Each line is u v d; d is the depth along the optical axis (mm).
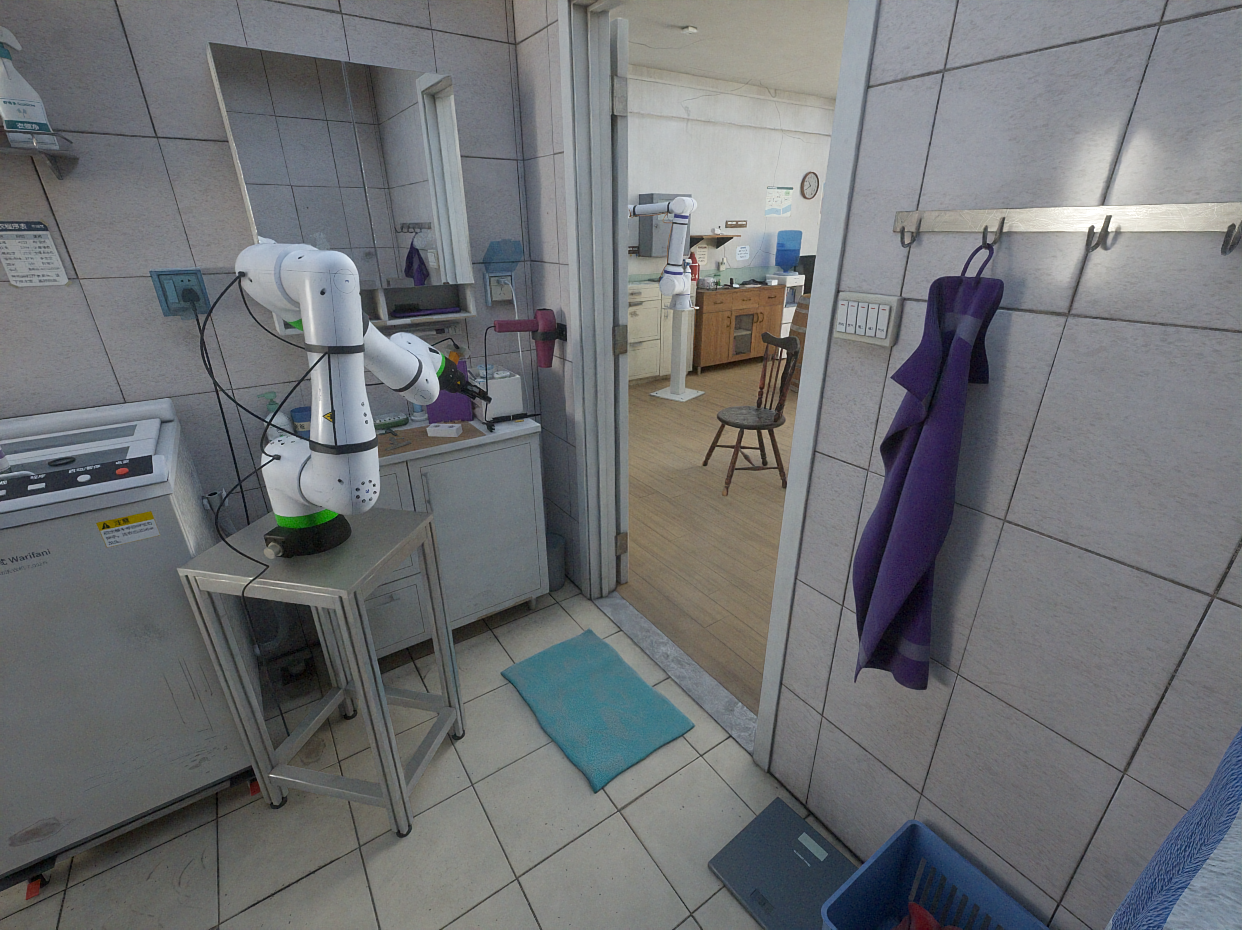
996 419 909
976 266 883
